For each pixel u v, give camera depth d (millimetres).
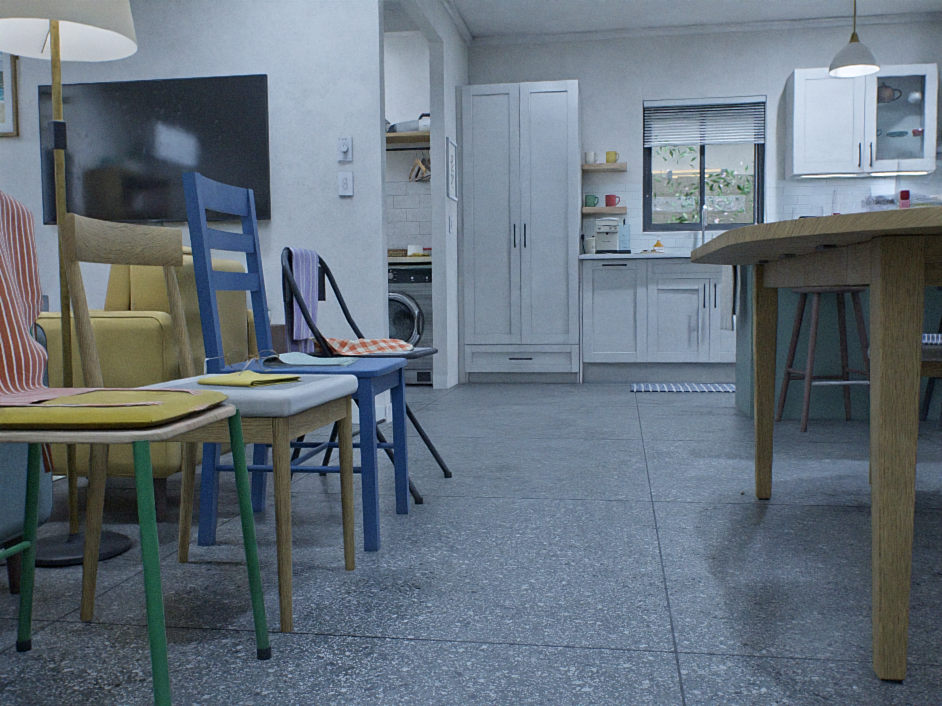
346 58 4498
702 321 6372
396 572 2115
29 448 1621
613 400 5477
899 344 1441
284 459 1725
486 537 2412
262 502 2726
